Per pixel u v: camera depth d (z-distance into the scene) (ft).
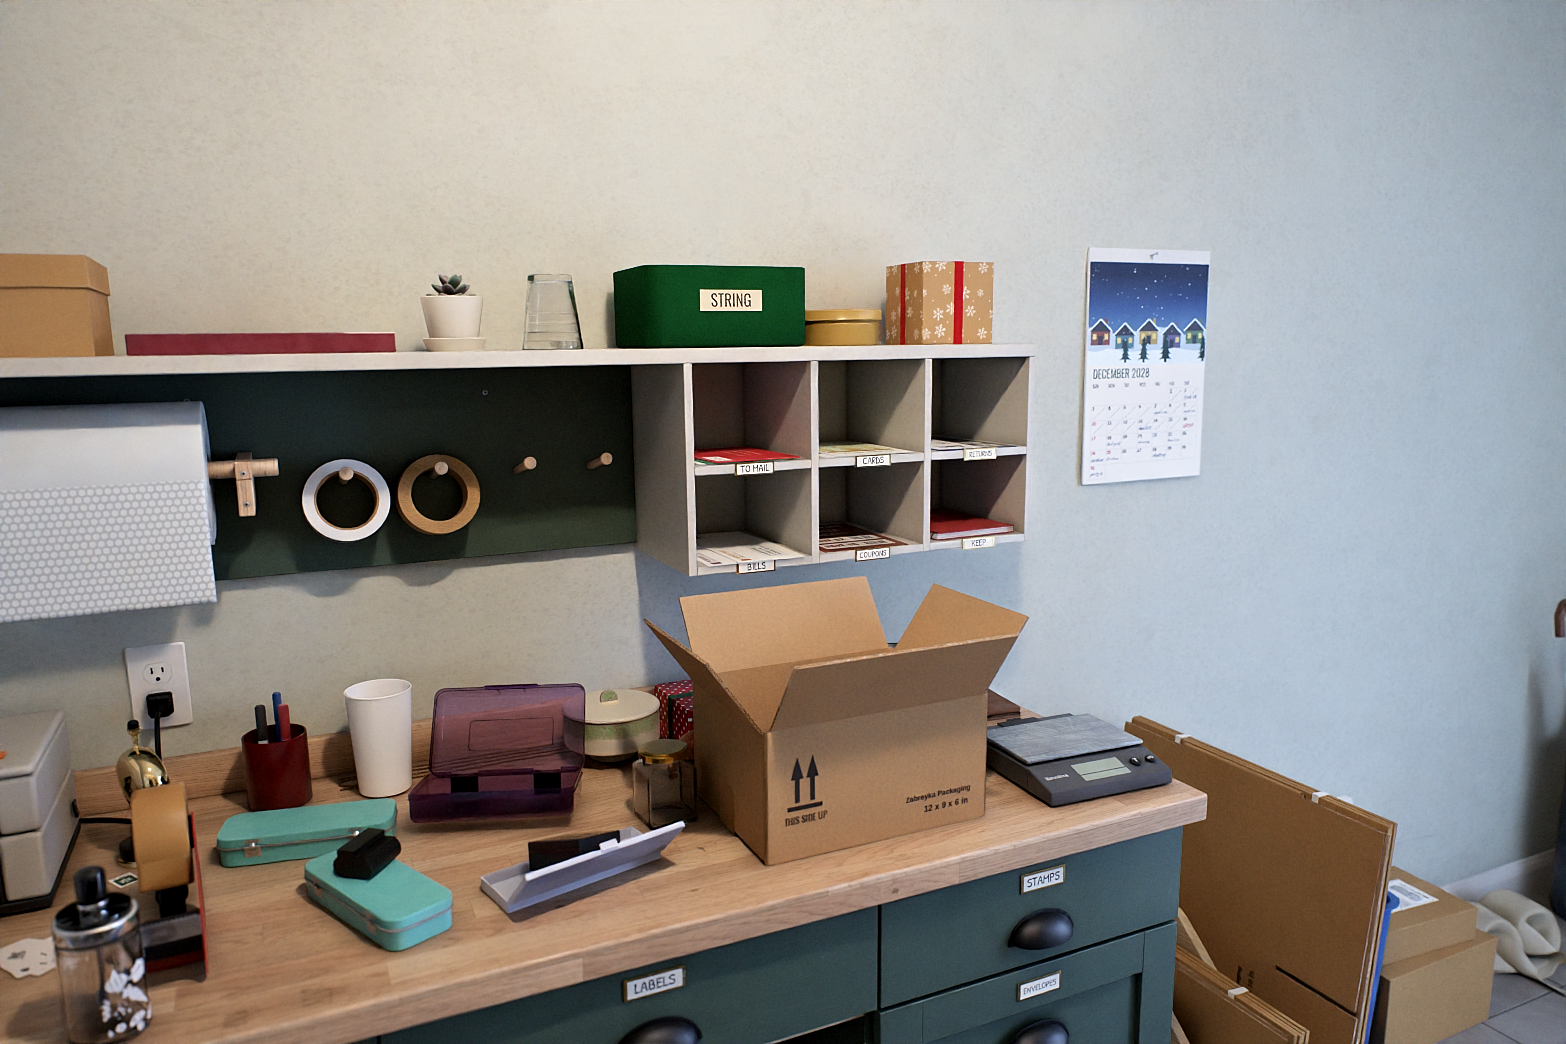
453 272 5.053
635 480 5.508
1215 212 6.954
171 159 4.514
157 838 3.568
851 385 5.934
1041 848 4.429
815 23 5.615
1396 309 7.813
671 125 5.379
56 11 4.275
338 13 4.690
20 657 4.560
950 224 6.140
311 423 4.836
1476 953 7.726
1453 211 7.909
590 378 5.337
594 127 5.223
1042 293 6.481
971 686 4.408
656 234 5.432
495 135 5.038
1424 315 7.950
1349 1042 5.646
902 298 5.619
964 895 4.379
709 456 5.121
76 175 4.385
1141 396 6.891
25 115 4.285
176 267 4.581
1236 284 7.125
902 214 6.001
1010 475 5.730
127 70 4.403
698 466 4.852
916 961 4.327
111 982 3.111
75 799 4.400
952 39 5.965
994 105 6.142
